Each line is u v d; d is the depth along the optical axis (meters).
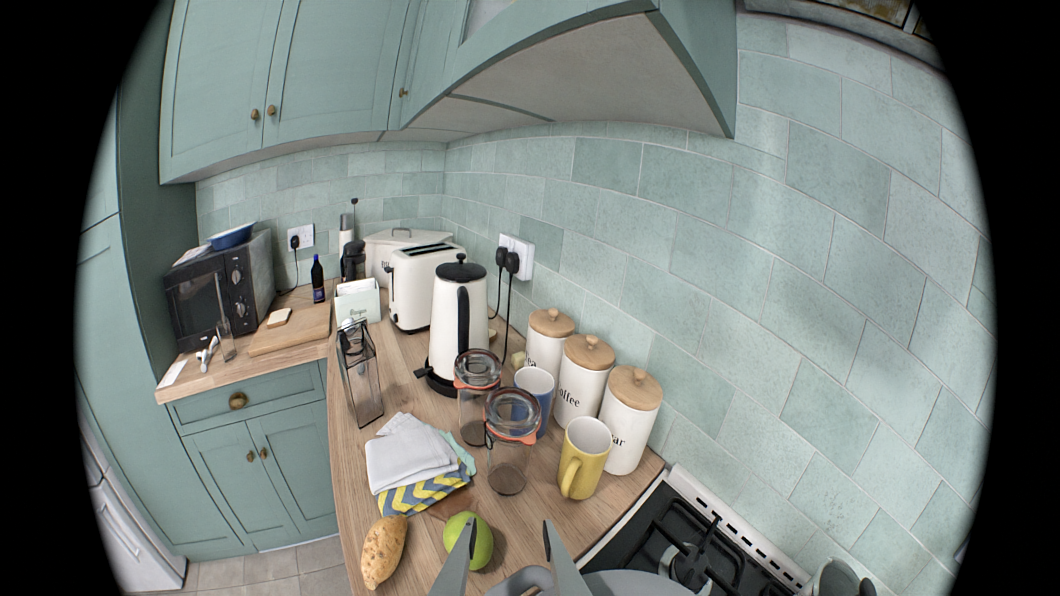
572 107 0.492
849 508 0.173
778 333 0.313
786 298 0.294
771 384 0.329
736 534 0.358
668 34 0.156
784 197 0.266
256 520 0.573
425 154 1.190
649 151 0.459
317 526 0.809
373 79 0.665
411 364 0.680
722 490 0.413
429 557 0.314
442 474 0.417
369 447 0.422
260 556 0.612
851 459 0.184
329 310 0.786
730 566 0.316
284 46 0.357
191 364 0.342
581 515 0.418
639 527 0.409
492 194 0.933
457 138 1.108
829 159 0.178
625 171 0.514
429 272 0.776
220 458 0.433
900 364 0.109
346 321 0.441
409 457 0.421
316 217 0.928
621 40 0.198
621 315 0.586
